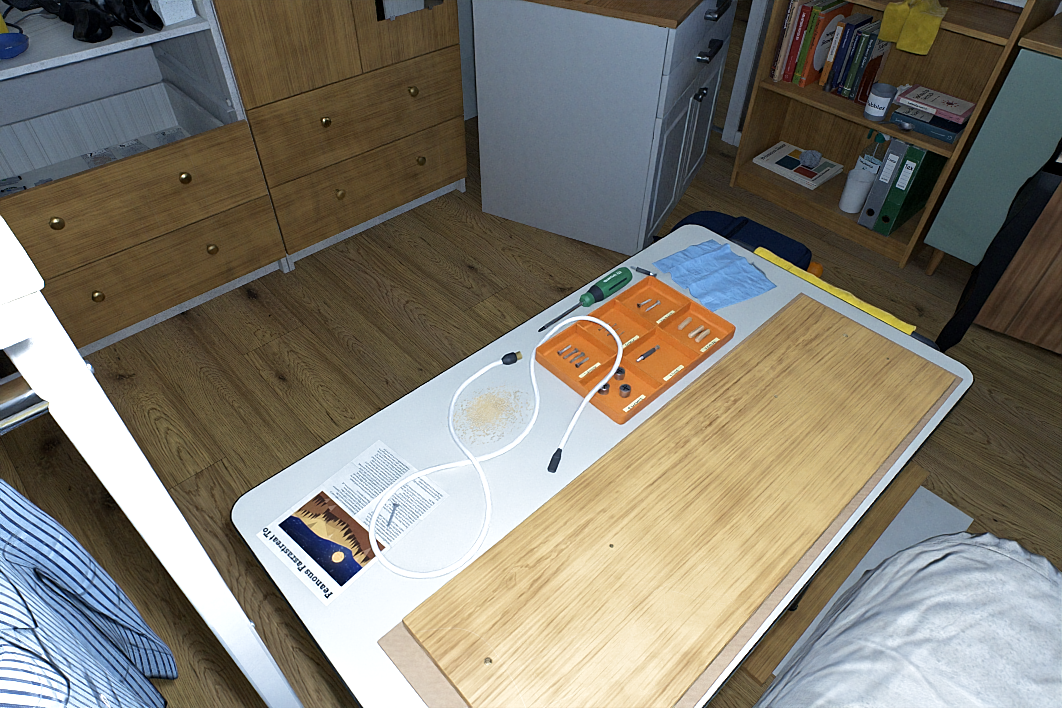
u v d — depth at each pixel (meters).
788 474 0.810
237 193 1.987
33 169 2.041
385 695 0.648
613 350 0.957
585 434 0.875
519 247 2.402
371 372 1.961
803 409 0.883
